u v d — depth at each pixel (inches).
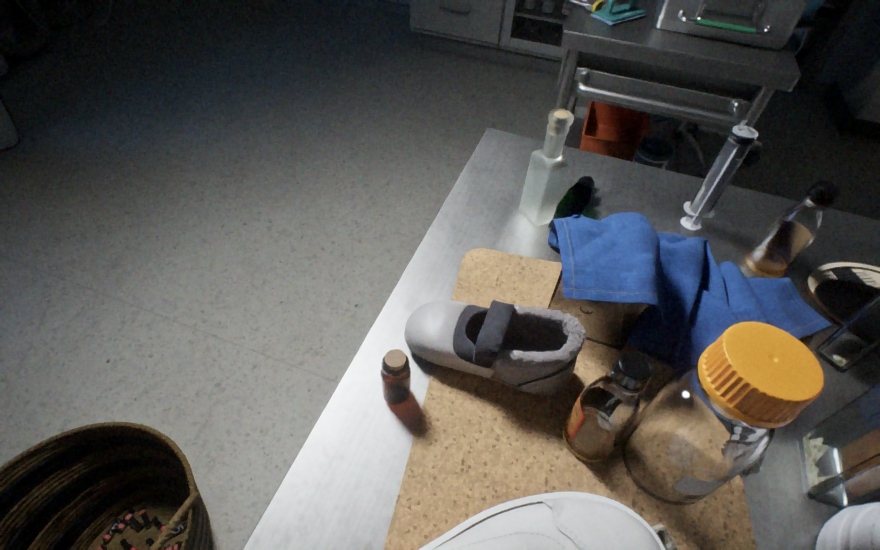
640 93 46.27
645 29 43.61
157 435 37.87
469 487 13.84
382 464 14.29
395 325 17.79
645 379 11.60
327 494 13.65
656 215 22.93
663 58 41.28
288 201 76.85
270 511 13.27
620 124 74.83
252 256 68.24
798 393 9.58
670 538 12.79
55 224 70.75
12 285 62.65
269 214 74.51
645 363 11.92
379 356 16.84
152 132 88.38
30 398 52.21
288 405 53.09
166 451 39.61
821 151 95.06
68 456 38.74
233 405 52.78
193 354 56.91
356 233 72.52
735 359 10.07
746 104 42.18
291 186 79.50
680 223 22.61
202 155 84.24
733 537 13.27
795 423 15.85
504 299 18.74
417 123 94.99
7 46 101.00
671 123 88.76
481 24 108.48
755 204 23.89
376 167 84.28
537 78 111.07
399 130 92.91
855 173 90.26
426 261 20.11
